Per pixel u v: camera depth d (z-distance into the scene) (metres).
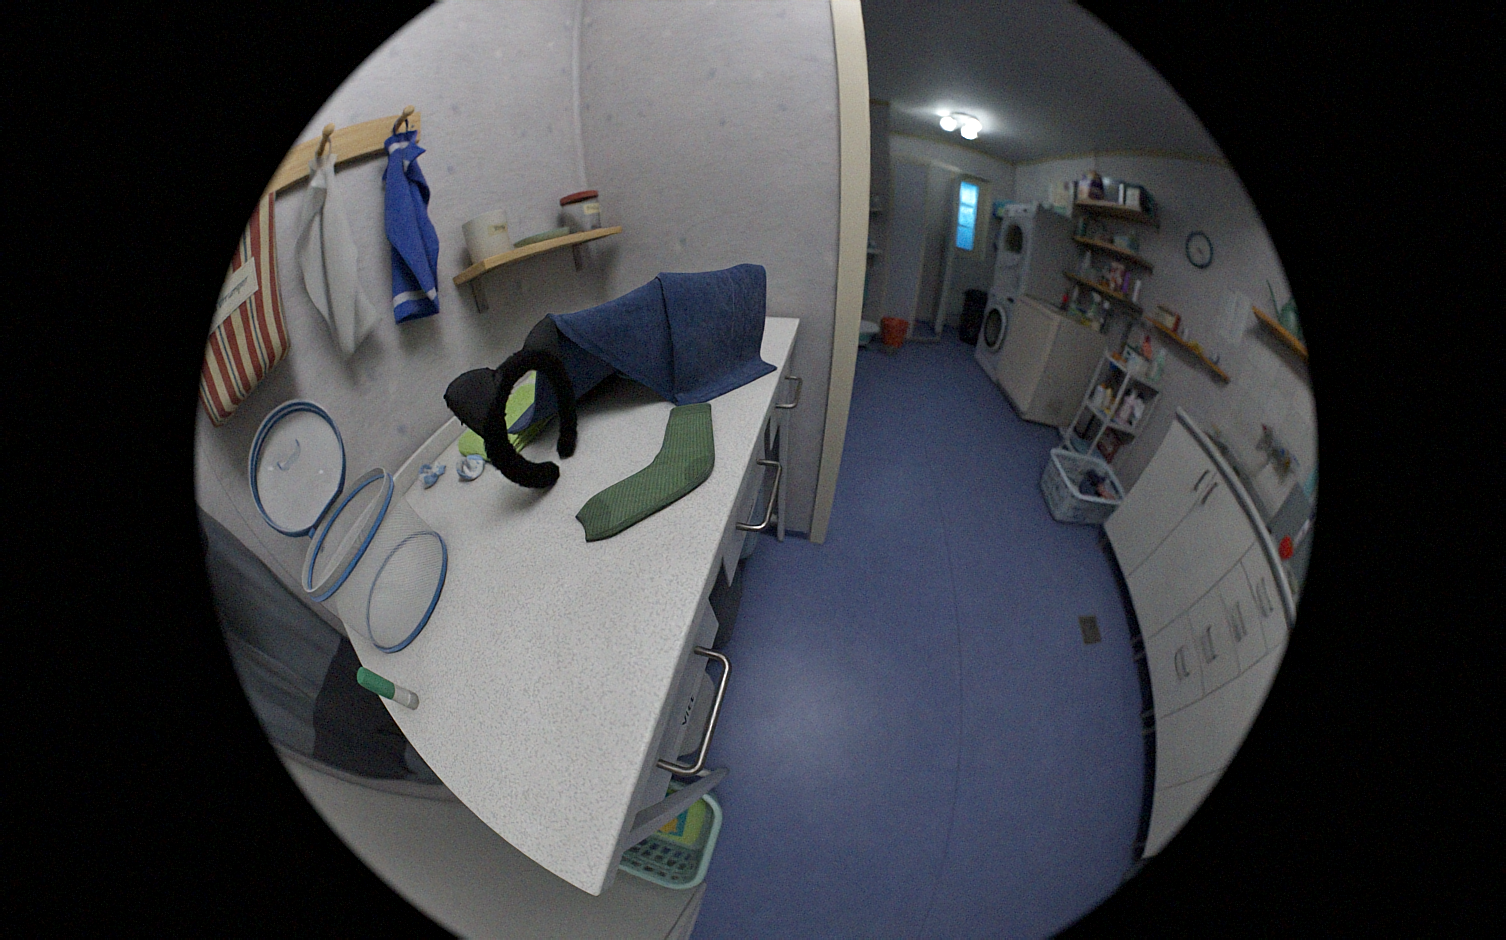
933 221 2.706
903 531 1.309
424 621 0.172
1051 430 1.847
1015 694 0.695
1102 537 1.089
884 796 0.548
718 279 0.380
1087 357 1.412
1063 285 1.565
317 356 0.122
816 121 0.401
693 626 0.218
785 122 0.414
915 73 0.825
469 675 0.152
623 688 0.170
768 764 0.674
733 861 0.412
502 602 0.209
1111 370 1.316
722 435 0.374
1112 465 1.314
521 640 0.186
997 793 0.437
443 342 0.363
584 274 0.688
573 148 0.459
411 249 0.203
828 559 1.235
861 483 1.542
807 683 0.874
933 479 1.535
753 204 0.563
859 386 2.282
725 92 0.372
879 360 2.651
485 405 0.213
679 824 0.473
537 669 0.171
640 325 0.355
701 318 0.381
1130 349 0.925
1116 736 0.350
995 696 0.715
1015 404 2.027
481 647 0.174
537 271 0.535
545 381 0.342
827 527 1.355
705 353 0.414
